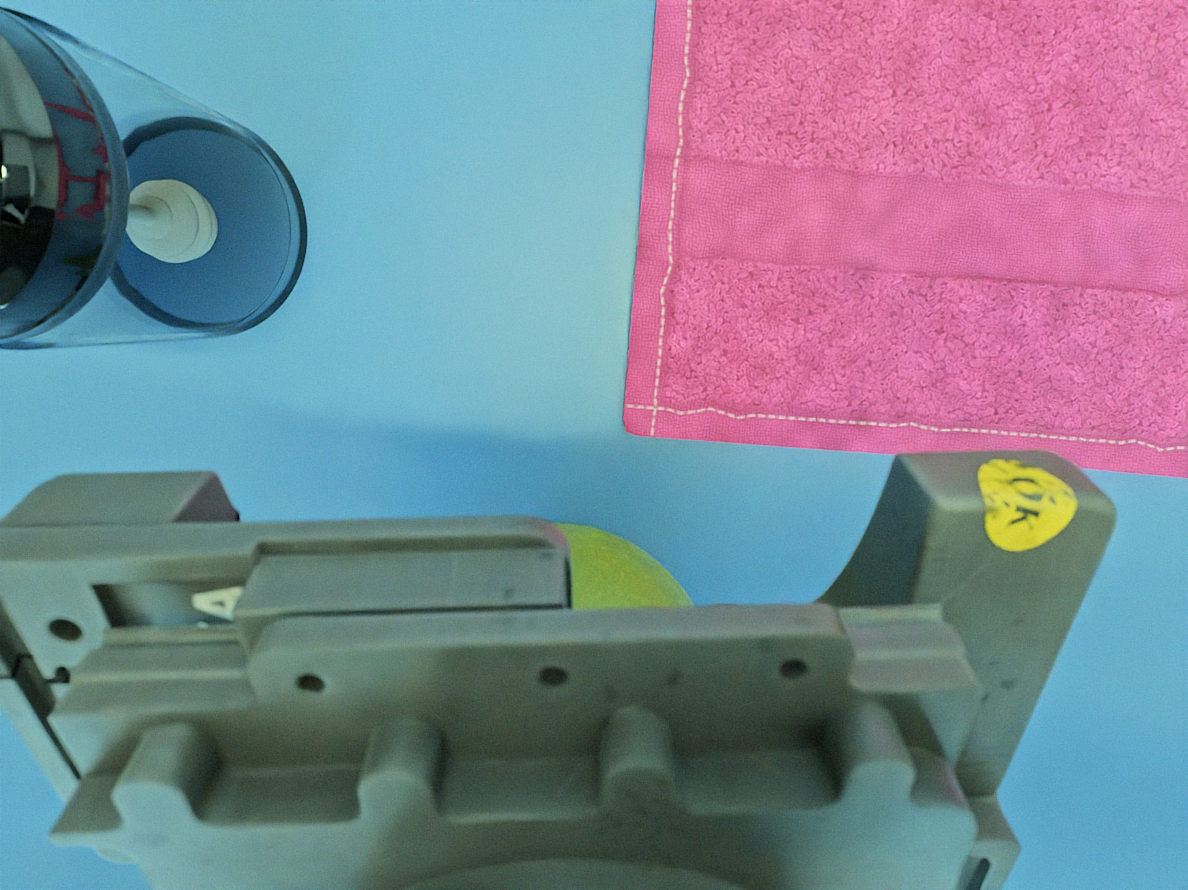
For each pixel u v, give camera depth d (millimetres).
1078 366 208
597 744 67
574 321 211
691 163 199
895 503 85
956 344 207
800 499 220
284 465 220
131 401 217
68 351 214
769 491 219
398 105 202
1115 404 209
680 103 197
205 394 216
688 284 205
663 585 182
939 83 195
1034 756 234
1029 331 206
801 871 68
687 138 198
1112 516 77
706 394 210
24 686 78
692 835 65
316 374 215
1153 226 201
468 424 217
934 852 67
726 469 218
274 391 216
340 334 213
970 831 66
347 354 214
